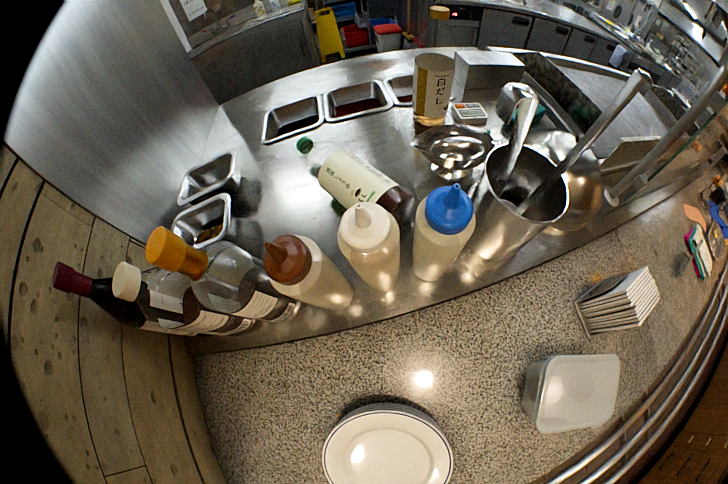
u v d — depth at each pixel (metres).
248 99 0.600
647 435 0.261
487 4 1.106
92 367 0.101
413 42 1.565
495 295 0.377
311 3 2.372
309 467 0.262
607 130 0.503
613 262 0.387
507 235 0.291
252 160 0.484
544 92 0.527
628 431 0.698
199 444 0.227
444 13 0.269
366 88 0.594
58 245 0.087
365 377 0.331
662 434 0.585
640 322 0.217
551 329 0.347
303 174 0.458
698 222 0.417
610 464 0.240
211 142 0.530
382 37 1.739
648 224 0.421
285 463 0.261
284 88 0.604
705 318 0.332
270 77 1.529
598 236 0.404
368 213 0.195
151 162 0.309
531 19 1.219
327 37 1.861
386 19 1.978
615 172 0.470
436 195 0.217
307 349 0.348
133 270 0.145
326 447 0.243
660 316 0.324
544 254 0.381
